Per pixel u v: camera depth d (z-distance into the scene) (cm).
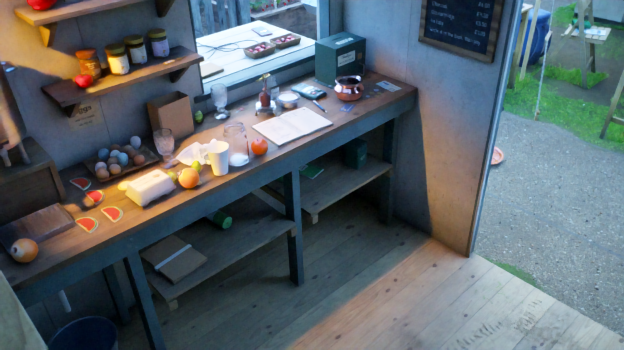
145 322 215.5
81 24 196.3
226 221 246.1
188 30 228.0
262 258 297.0
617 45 553.9
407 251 298.9
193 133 236.1
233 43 299.3
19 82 189.6
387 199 307.4
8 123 168.5
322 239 309.2
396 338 249.3
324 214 328.6
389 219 316.6
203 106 249.9
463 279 279.9
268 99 244.3
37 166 182.8
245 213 258.1
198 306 268.7
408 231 313.3
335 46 263.6
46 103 199.2
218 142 206.7
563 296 269.1
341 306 266.4
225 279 284.1
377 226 317.8
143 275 201.2
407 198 311.0
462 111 255.7
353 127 247.0
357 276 283.6
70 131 210.1
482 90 242.4
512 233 310.3
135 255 194.6
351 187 274.1
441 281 279.1
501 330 251.7
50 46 191.9
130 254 187.1
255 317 261.9
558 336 248.1
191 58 214.7
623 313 259.1
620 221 317.0
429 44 251.4
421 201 303.1
